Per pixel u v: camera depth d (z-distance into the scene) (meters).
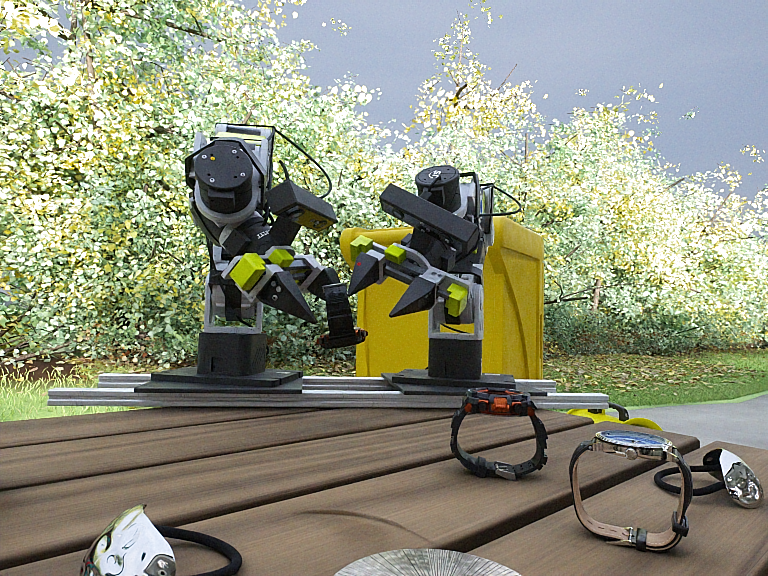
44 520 0.288
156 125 6.088
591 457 0.463
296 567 0.244
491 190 0.864
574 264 10.471
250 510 0.312
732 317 16.032
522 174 9.049
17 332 7.412
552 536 0.289
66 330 7.113
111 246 4.260
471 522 0.305
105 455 0.418
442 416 0.642
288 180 0.498
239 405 0.645
